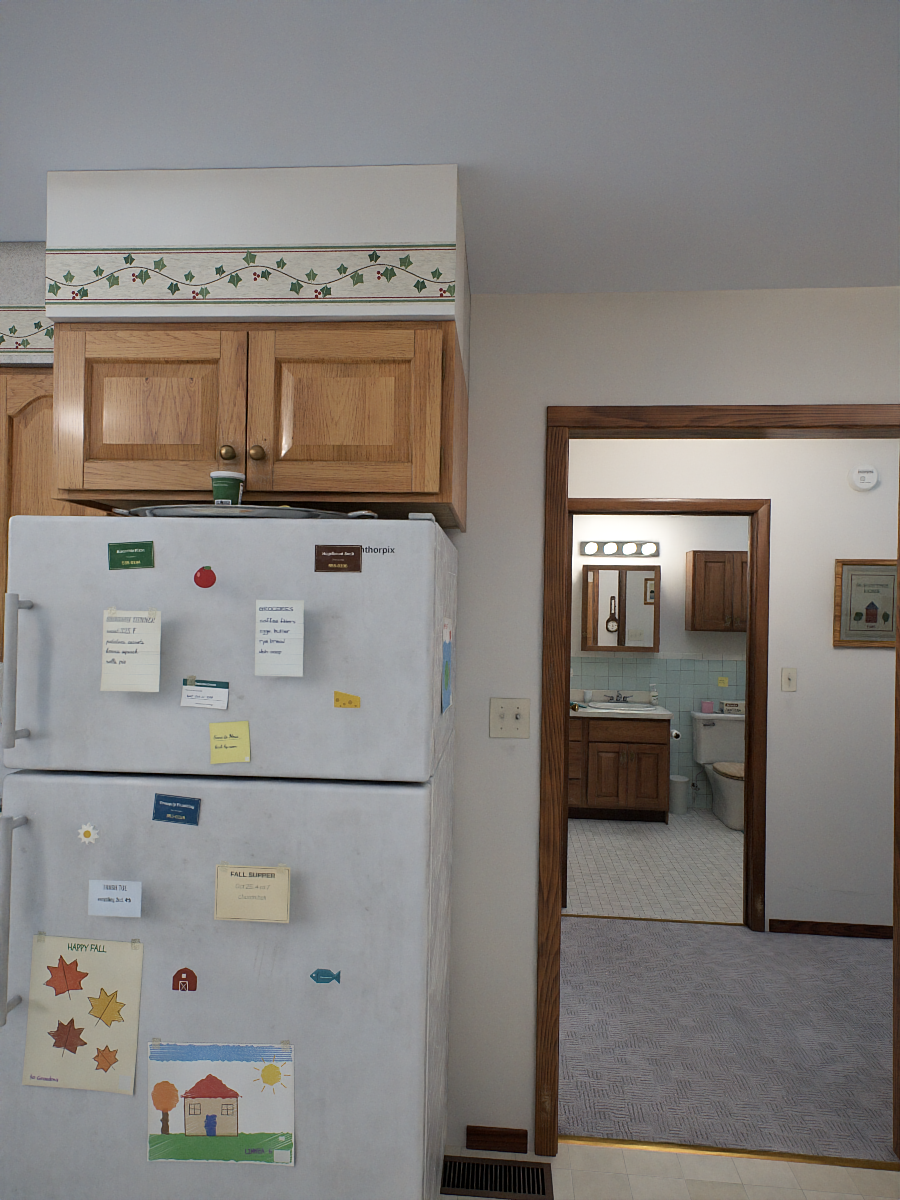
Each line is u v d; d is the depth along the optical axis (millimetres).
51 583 1441
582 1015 2848
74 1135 1431
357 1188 1391
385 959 1389
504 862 2145
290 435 1568
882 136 1437
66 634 1438
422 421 1544
